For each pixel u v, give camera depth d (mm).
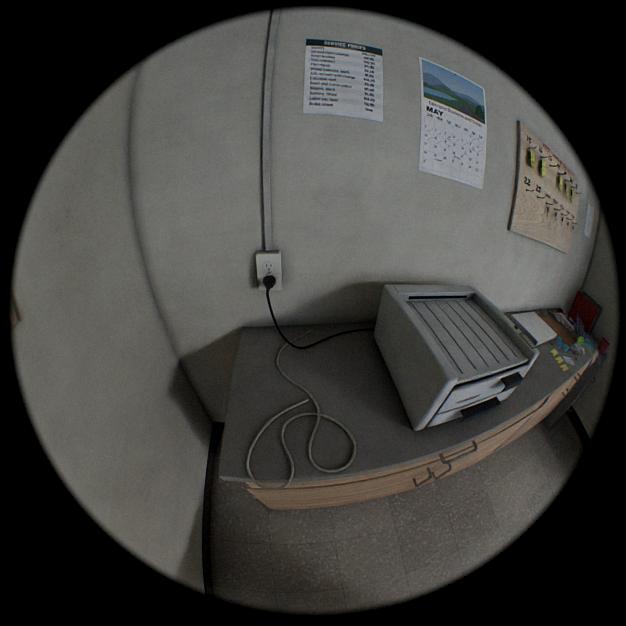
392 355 588
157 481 470
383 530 701
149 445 504
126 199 449
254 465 390
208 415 1078
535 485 610
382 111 434
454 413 430
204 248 611
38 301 180
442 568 411
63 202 209
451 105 400
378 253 682
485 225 644
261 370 619
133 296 544
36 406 134
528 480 672
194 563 379
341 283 728
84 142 197
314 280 712
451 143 481
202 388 953
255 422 480
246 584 409
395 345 569
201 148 448
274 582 446
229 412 496
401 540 633
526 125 375
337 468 393
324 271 699
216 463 996
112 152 318
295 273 692
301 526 743
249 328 773
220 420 1122
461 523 626
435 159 515
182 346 804
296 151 494
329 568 534
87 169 250
